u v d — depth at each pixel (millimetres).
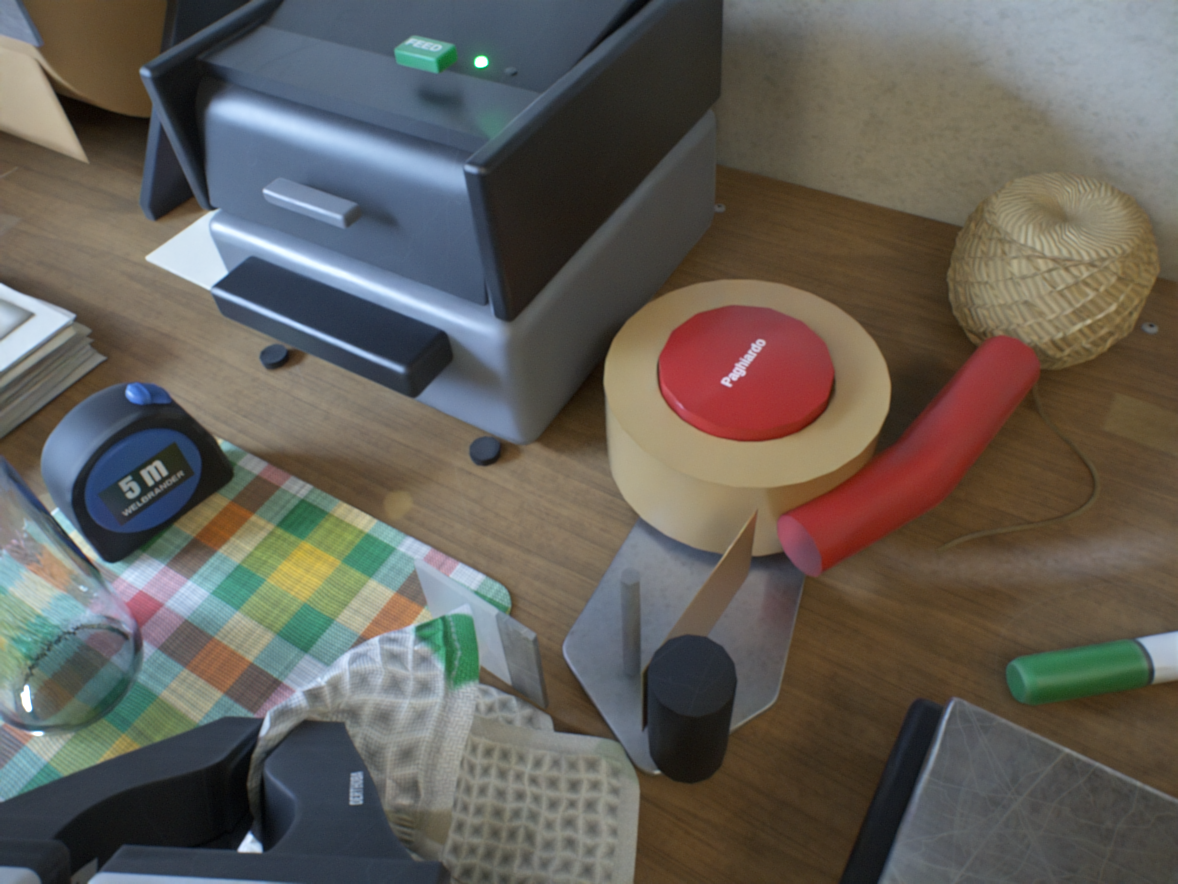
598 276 451
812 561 370
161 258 600
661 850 333
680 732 309
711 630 378
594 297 455
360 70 414
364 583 419
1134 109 475
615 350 418
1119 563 394
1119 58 463
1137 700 355
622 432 389
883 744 352
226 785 164
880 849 288
